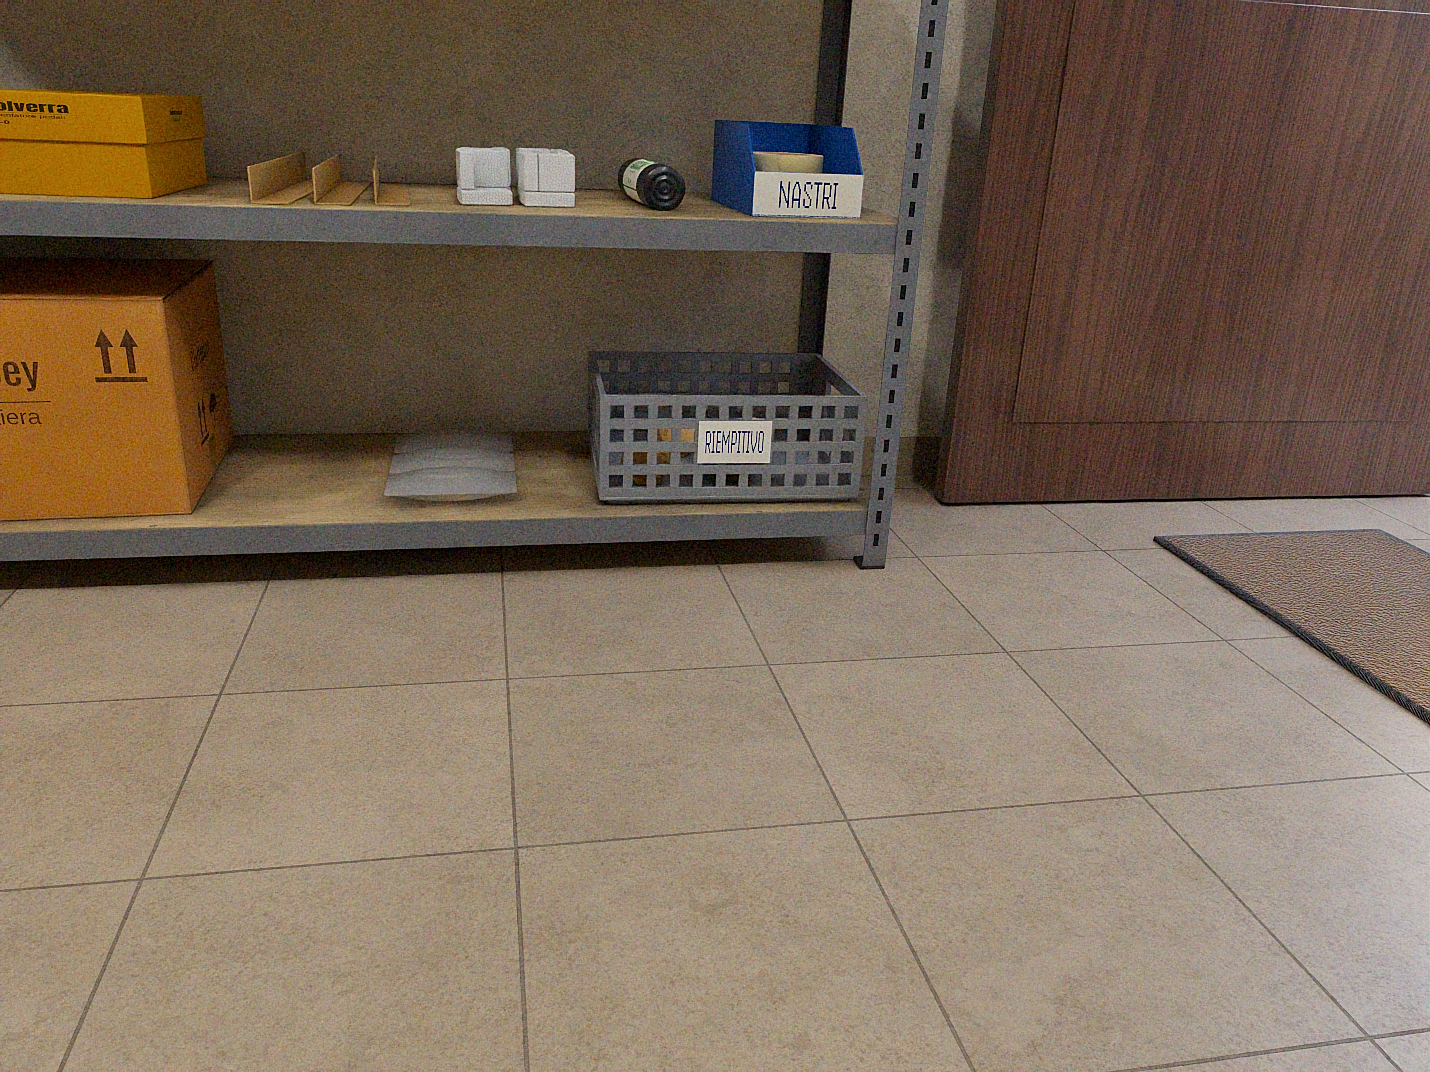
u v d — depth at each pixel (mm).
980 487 2004
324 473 1723
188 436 1537
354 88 1739
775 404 1624
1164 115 1806
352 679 1329
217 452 1720
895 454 1654
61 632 1407
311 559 1658
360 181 1780
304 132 1748
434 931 939
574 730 1245
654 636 1472
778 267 1974
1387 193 1927
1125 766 1228
